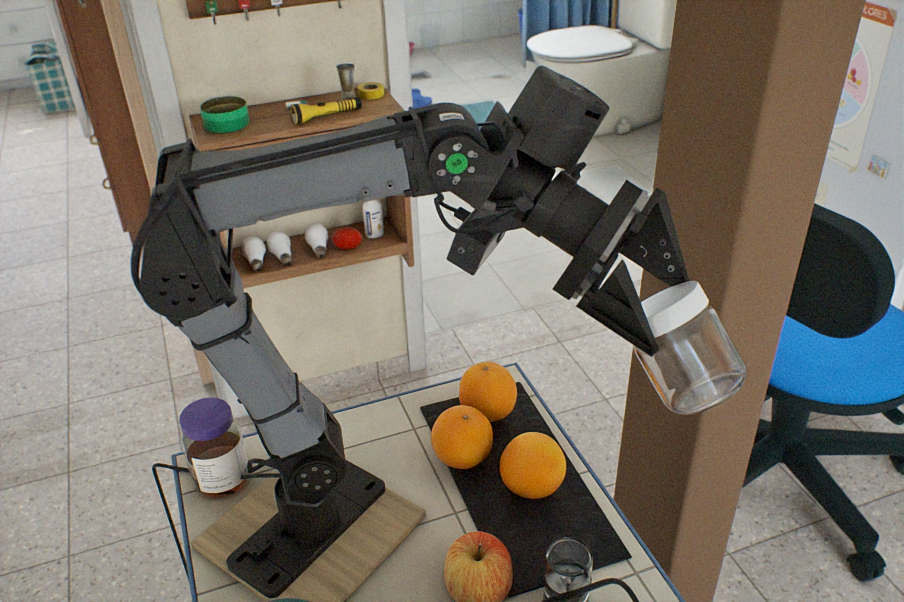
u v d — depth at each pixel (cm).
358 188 69.0
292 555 90.0
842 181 227.0
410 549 92.8
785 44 93.4
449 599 87.4
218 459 95.4
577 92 69.3
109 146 301.4
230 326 73.9
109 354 271.1
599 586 80.5
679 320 72.4
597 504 97.0
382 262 235.3
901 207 210.3
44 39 458.1
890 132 208.3
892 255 216.5
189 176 63.4
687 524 140.3
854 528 192.8
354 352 249.0
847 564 198.7
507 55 496.9
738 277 111.5
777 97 97.1
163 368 264.6
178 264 67.9
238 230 213.9
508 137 68.5
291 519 89.6
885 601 190.3
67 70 392.5
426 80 466.3
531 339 272.4
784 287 116.1
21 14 447.7
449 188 69.3
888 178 212.1
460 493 99.1
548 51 369.2
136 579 199.9
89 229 338.2
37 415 248.0
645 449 144.9
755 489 218.3
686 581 150.6
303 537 91.1
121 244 327.9
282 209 68.8
